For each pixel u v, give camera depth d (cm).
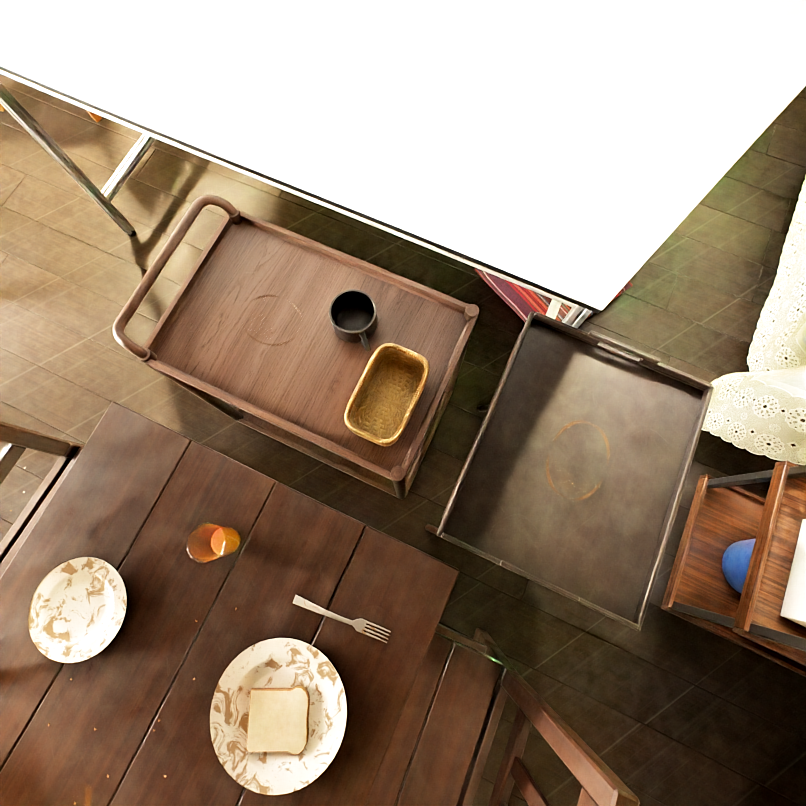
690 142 56.1
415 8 56.1
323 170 93.1
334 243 192.7
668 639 153.5
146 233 195.2
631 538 90.5
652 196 65.1
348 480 168.3
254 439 172.5
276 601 89.2
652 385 98.2
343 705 82.6
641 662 151.9
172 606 89.2
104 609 88.2
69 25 87.6
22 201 200.0
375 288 108.8
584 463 94.3
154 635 87.9
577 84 55.8
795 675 150.5
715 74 48.7
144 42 82.5
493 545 90.6
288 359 104.7
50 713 84.9
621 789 64.4
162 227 195.9
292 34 67.2
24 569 91.2
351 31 62.6
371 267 107.7
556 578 88.9
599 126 59.3
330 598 89.2
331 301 108.1
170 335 106.6
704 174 58.9
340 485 167.9
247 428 173.6
